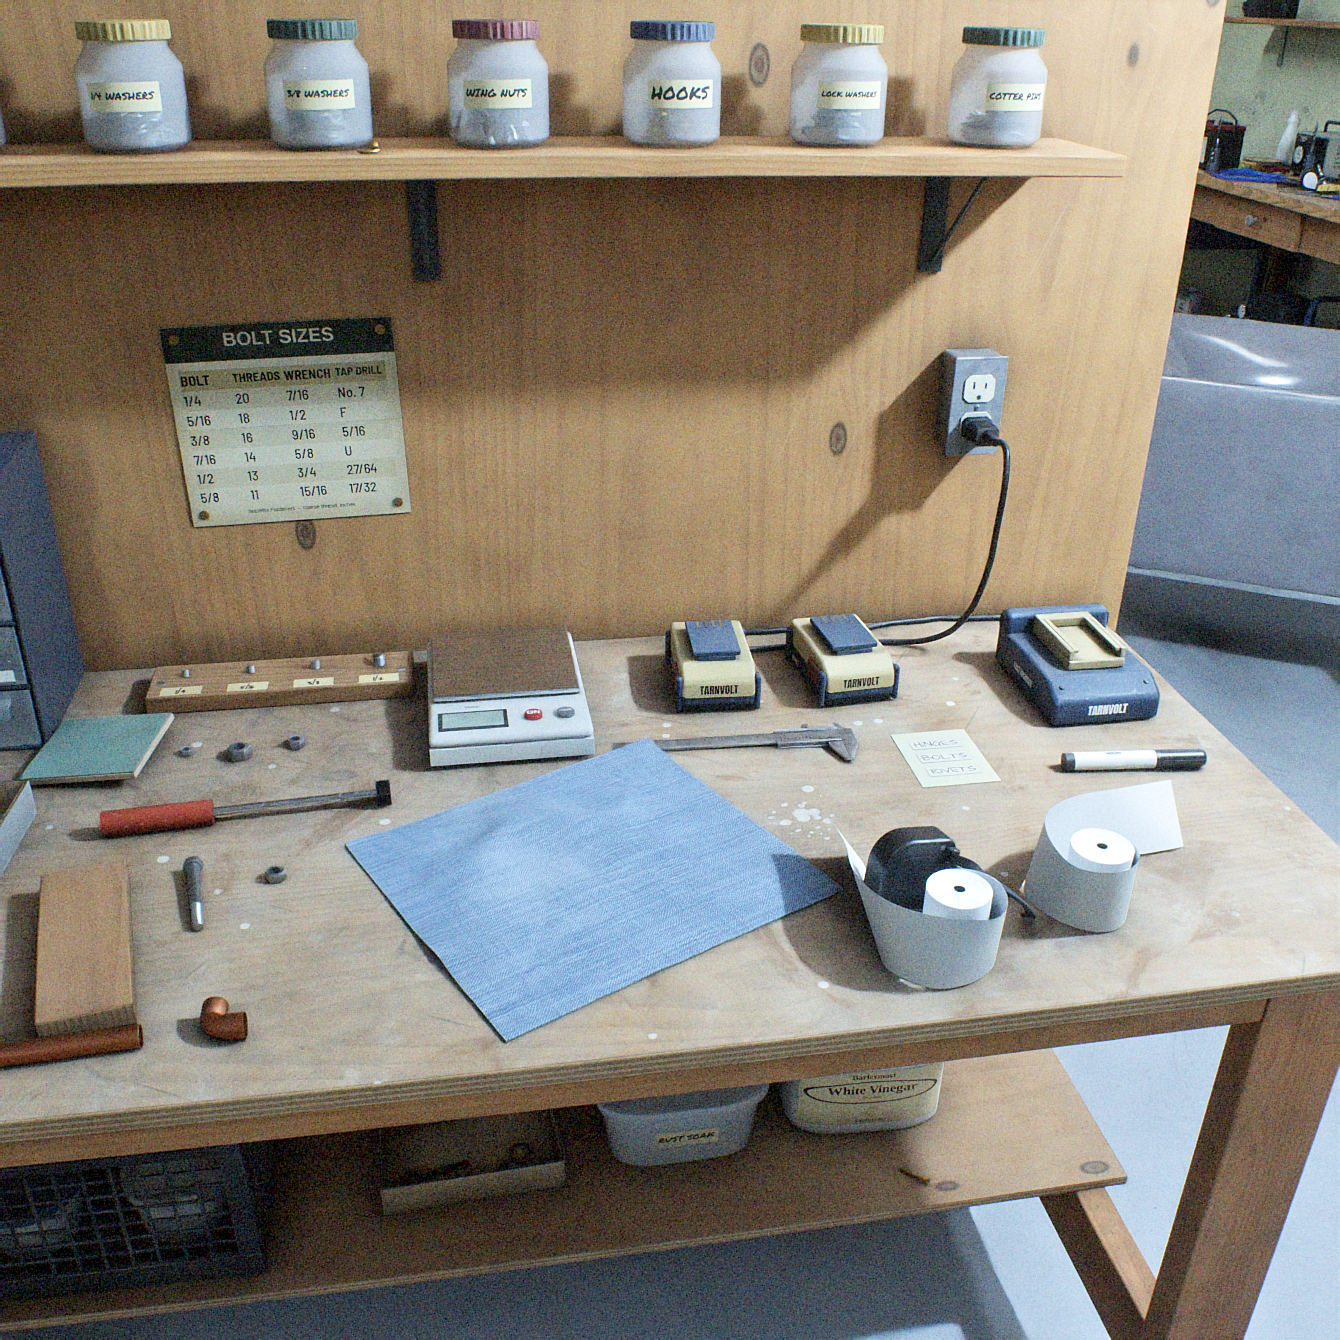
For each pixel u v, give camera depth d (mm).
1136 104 1293
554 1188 1455
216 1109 854
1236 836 1136
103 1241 1295
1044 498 1477
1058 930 1019
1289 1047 1069
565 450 1357
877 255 1319
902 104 1256
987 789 1198
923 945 947
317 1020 919
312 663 1340
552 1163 1437
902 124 1265
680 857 1091
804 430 1391
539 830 1113
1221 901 1054
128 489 1297
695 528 1421
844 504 1439
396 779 1197
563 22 1173
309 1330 1578
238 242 1211
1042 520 1490
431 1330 1583
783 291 1320
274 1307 1605
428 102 1184
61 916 981
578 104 1207
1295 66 4955
